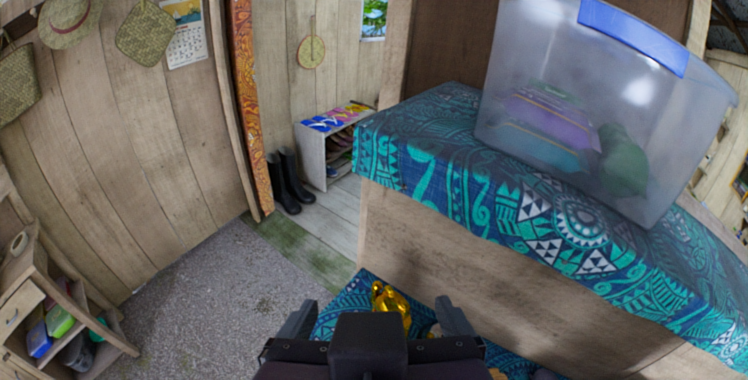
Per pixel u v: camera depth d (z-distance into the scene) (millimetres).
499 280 351
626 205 225
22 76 250
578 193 233
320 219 1817
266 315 1232
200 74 1079
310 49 1601
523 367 386
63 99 512
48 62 373
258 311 1243
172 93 995
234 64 1111
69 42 398
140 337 954
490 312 398
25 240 374
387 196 404
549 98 261
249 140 1322
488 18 416
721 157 793
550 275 291
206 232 1538
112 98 731
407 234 422
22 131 357
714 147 900
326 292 1384
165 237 1261
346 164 2265
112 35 594
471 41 464
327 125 1877
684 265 147
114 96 737
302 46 1532
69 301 511
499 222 247
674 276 138
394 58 565
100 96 674
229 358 1015
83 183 726
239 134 1312
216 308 1210
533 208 220
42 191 521
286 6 1281
